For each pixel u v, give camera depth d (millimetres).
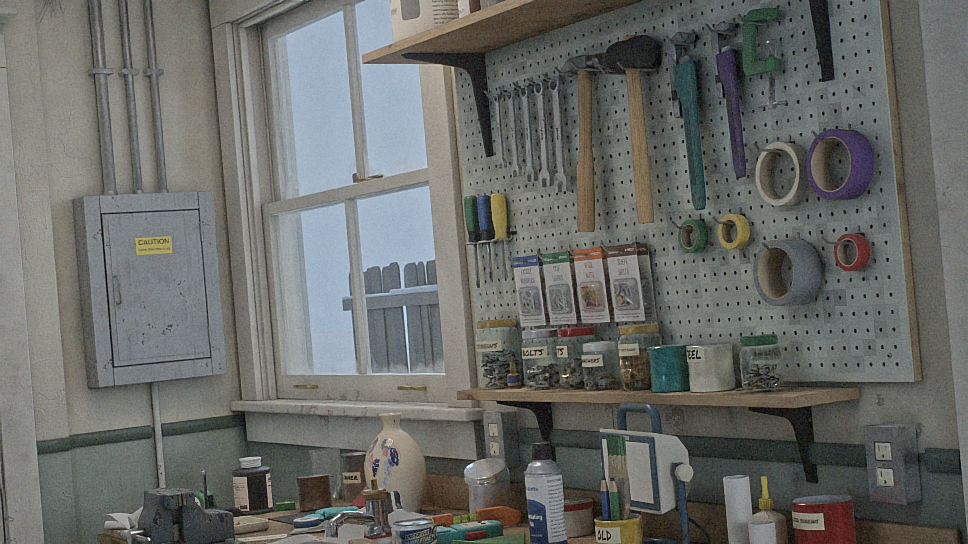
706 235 2563
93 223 4029
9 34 3966
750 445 2548
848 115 2296
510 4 2657
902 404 2272
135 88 4209
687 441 2685
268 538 3132
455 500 3335
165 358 4107
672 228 2657
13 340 3904
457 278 3272
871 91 2254
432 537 2401
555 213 2948
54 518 3951
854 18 2274
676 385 2553
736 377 2542
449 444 3349
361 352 3795
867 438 2284
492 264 3147
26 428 3908
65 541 3962
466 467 3090
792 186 2355
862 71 2267
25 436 3905
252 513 3526
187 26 4300
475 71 3118
